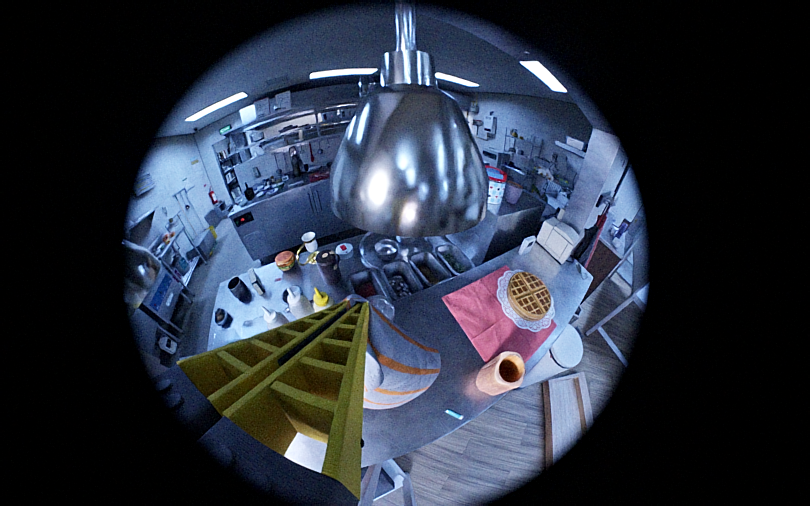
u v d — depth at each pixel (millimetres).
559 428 532
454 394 310
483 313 452
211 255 2375
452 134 93
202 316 1460
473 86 2665
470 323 436
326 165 2047
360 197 115
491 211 579
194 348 1134
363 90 1564
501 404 885
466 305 477
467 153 101
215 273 2023
